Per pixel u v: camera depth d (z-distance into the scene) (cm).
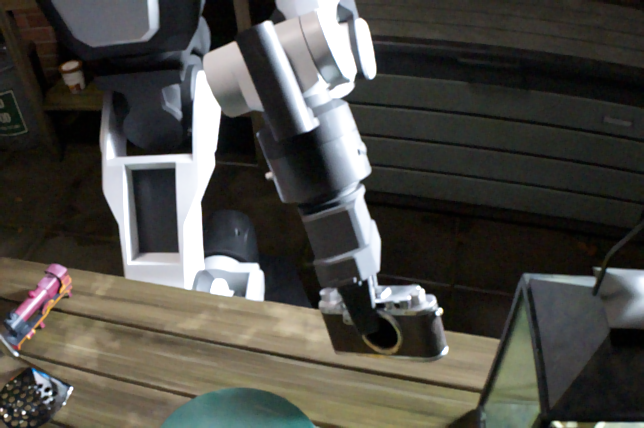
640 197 137.0
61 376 75.2
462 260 164.5
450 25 145.3
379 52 150.5
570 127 136.6
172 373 71.7
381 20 154.1
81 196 229.3
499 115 145.2
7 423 71.5
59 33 81.4
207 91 90.3
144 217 98.3
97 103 222.6
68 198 230.7
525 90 136.3
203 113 89.8
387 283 166.0
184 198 90.2
